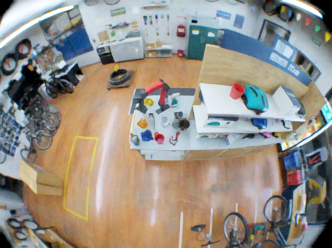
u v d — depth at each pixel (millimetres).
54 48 2565
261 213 1130
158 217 1421
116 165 1903
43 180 1124
